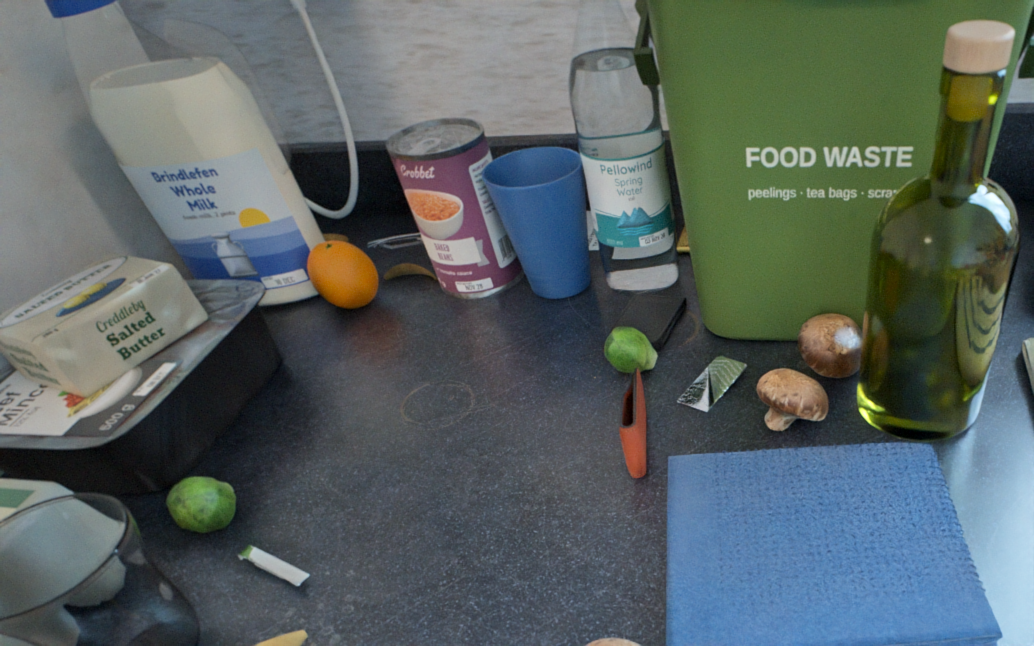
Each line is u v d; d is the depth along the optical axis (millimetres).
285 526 436
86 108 547
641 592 391
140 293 448
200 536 435
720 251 475
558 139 644
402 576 406
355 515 439
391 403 508
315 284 565
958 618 356
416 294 603
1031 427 459
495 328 562
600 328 554
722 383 496
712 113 406
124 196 583
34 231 515
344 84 633
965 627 352
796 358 517
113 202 574
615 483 445
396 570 409
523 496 442
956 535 392
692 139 420
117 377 451
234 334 493
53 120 522
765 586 376
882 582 374
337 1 585
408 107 644
